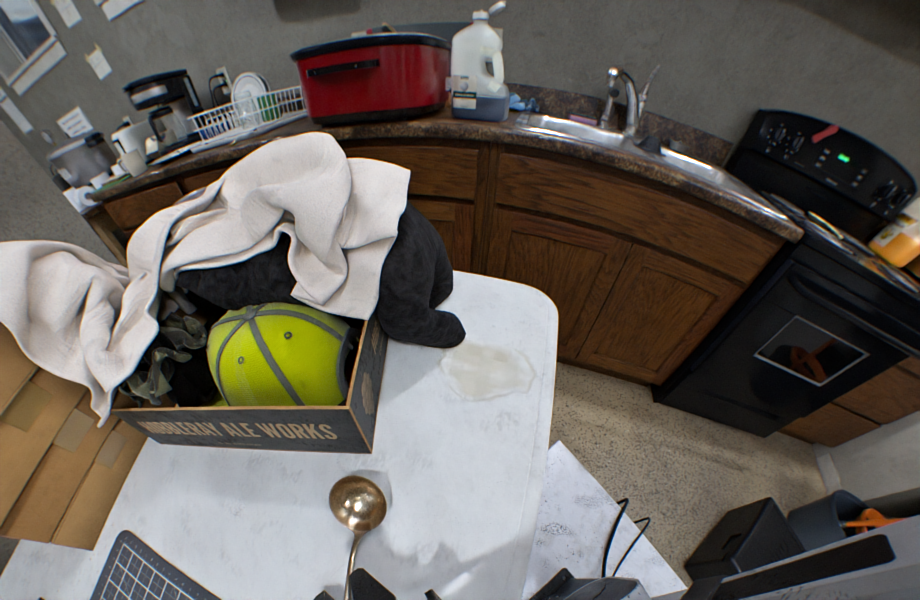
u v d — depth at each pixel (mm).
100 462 254
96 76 660
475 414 343
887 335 409
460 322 382
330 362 291
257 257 238
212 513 283
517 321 417
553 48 589
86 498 237
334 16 581
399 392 358
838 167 447
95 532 249
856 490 807
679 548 914
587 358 1136
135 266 226
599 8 452
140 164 698
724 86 495
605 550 329
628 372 1123
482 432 332
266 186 189
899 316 403
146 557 248
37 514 179
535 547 339
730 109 538
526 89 724
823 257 424
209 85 723
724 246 563
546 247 798
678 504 997
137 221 902
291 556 266
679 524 959
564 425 1171
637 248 687
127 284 241
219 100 845
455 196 723
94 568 235
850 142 388
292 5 543
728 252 570
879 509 767
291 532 278
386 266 266
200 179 731
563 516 356
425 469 312
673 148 673
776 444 1114
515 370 374
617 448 1121
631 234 660
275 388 266
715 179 664
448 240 868
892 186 394
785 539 663
